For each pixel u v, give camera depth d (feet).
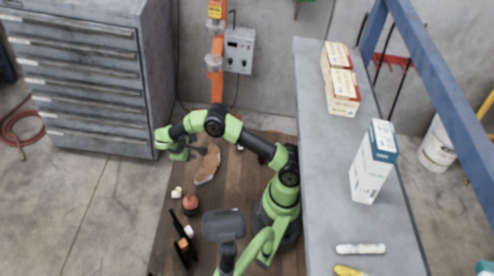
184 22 7.576
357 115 2.975
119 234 6.413
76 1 5.247
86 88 6.026
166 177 7.399
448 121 2.045
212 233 1.894
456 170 8.855
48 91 6.258
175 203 3.745
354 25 7.434
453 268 6.980
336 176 2.487
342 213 2.283
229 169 4.159
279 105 8.991
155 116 6.916
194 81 8.614
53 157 7.309
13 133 7.563
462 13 7.148
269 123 8.975
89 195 6.849
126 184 7.139
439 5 7.060
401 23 2.793
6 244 5.994
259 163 4.282
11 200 6.538
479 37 7.480
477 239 7.537
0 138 7.294
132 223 6.594
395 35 7.542
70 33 5.455
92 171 7.224
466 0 6.967
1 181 6.766
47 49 5.671
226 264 1.879
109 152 7.274
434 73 2.244
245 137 2.902
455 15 7.183
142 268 6.068
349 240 2.158
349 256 2.085
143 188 7.136
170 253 3.373
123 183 7.144
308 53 3.510
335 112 2.922
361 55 3.660
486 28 7.337
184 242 3.242
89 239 6.268
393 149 2.028
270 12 7.331
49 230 6.268
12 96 8.271
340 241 2.144
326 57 3.228
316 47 3.609
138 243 6.354
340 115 2.942
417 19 2.699
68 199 6.725
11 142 7.360
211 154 4.218
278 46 7.856
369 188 2.255
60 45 5.480
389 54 7.842
